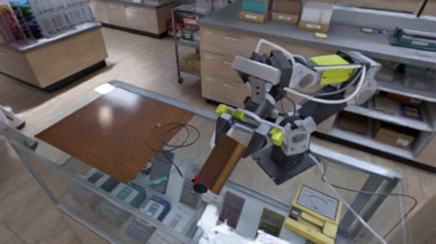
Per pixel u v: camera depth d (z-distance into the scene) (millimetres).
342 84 620
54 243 1456
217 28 2015
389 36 1802
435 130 1708
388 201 1717
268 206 1053
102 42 3166
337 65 514
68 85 2924
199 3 2728
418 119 1808
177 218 927
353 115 2284
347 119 2233
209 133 2267
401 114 1855
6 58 2665
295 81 515
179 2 4107
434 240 642
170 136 827
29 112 2485
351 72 549
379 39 1764
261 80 461
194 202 811
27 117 2419
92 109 944
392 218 1615
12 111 2494
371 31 1867
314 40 1729
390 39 1735
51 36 2644
